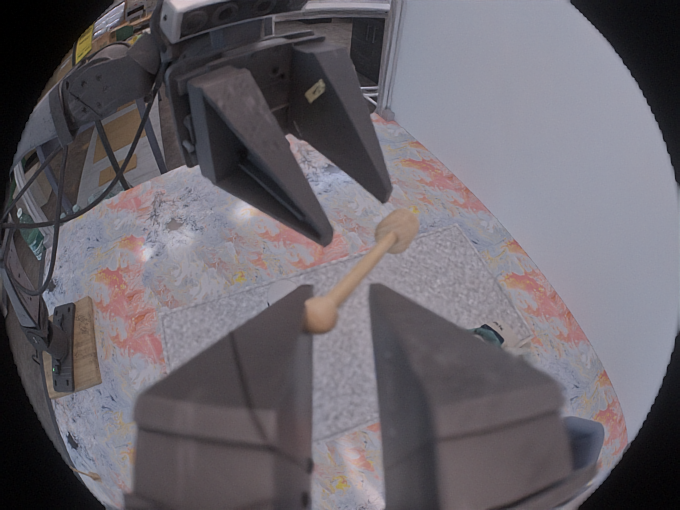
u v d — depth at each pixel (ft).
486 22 1.404
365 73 8.793
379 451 1.272
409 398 0.183
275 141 0.435
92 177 4.735
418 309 0.294
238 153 0.524
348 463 1.232
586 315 1.602
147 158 5.017
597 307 1.497
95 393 1.238
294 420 0.186
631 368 1.211
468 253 1.949
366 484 1.172
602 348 1.490
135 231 1.911
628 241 1.162
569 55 1.024
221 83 0.381
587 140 1.220
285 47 0.481
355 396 1.415
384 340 0.290
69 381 1.155
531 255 1.964
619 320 1.322
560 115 1.320
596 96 1.013
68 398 1.156
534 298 1.794
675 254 0.763
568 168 1.430
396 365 0.229
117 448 1.085
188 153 0.556
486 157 2.028
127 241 1.857
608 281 1.374
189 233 1.925
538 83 1.346
